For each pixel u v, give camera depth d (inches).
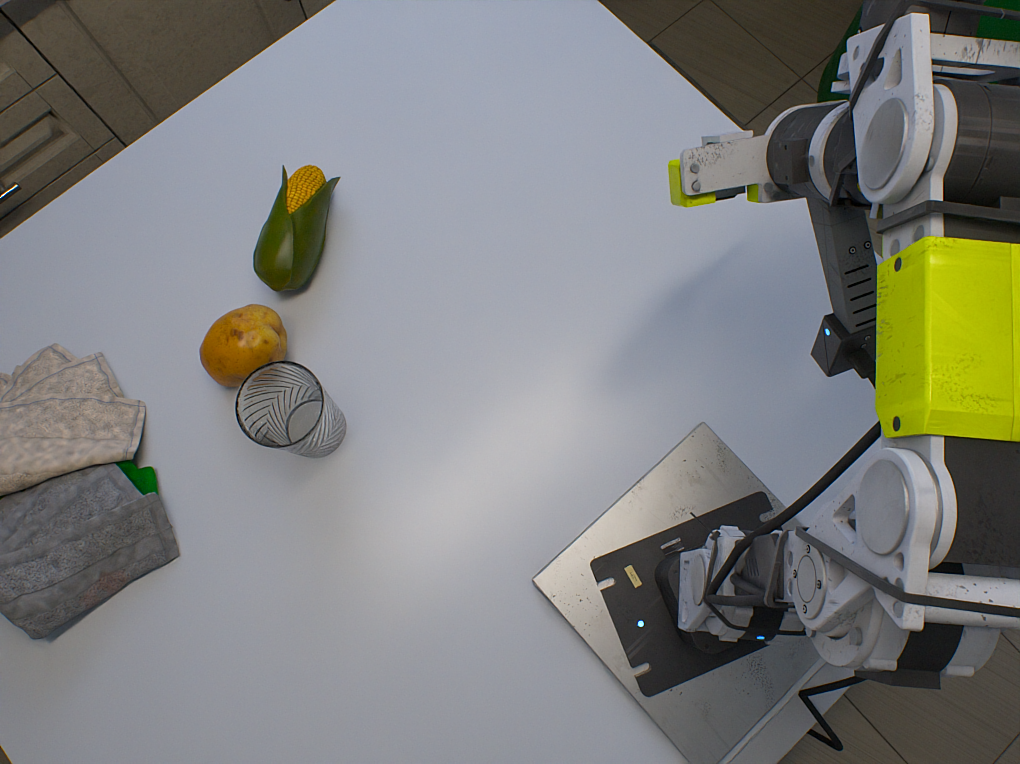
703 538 25.20
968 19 12.51
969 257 10.21
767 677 24.34
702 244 29.13
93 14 34.02
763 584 15.90
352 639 25.31
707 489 25.99
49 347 27.76
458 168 30.08
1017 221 10.16
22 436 25.14
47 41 33.22
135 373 27.87
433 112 30.78
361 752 24.36
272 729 24.56
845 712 53.49
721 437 27.09
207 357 25.63
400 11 32.16
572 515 26.38
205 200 29.78
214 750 24.39
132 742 24.46
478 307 28.48
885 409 11.06
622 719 24.59
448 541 26.17
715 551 19.02
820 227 16.72
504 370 27.81
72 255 29.18
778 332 28.15
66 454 24.94
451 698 24.80
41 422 25.62
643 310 28.41
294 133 30.56
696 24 69.39
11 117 34.88
